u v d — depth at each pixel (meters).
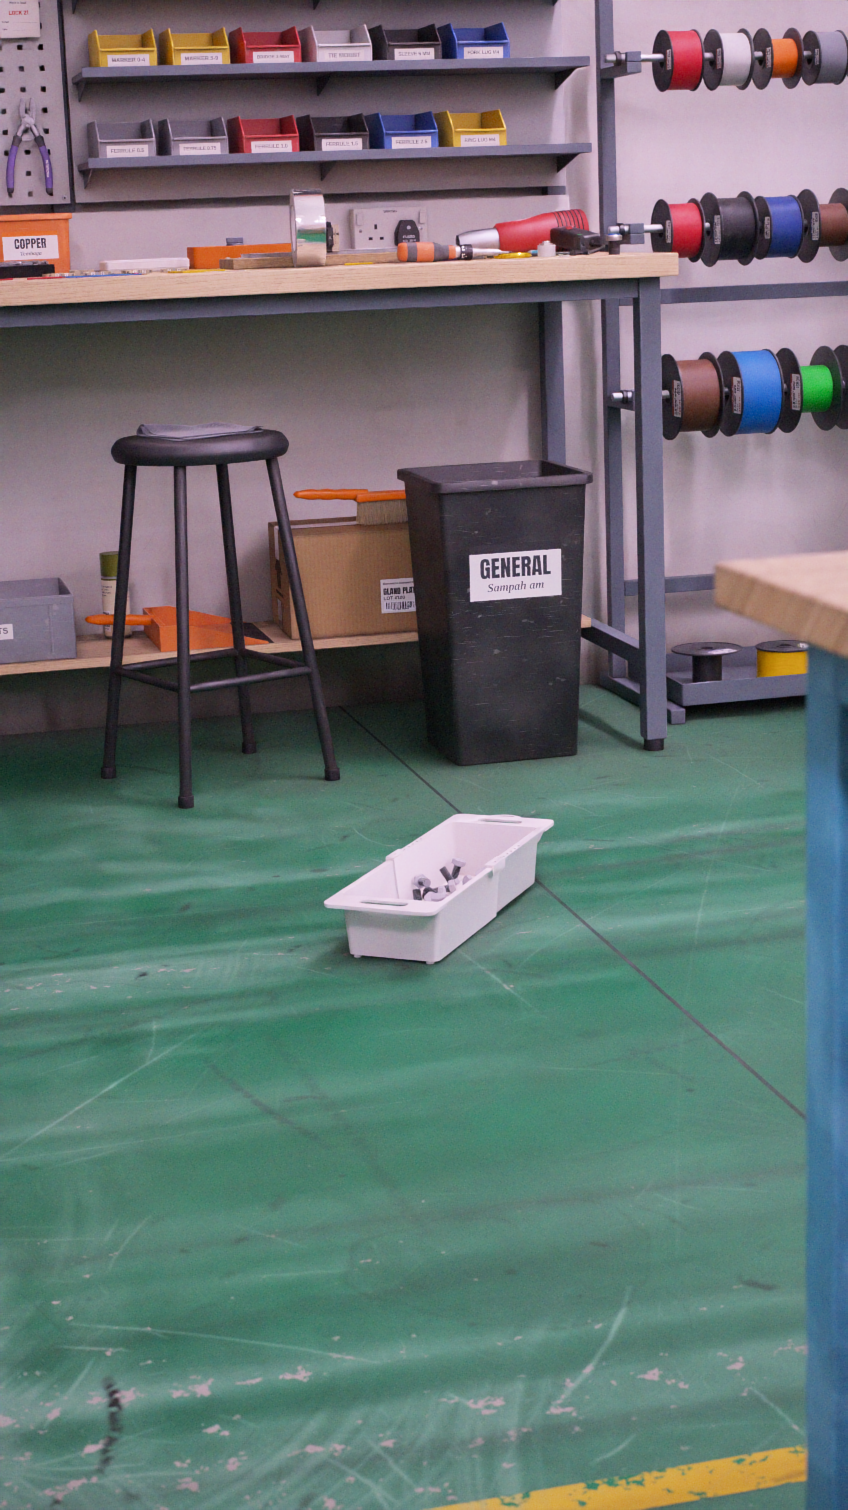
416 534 4.306
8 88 4.320
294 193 3.952
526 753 4.260
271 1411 1.947
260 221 4.483
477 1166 2.438
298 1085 2.688
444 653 4.217
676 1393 1.951
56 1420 1.945
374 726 4.604
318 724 4.148
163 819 3.936
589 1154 2.458
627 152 4.722
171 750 4.460
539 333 4.708
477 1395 1.960
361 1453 1.874
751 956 3.091
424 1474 1.839
